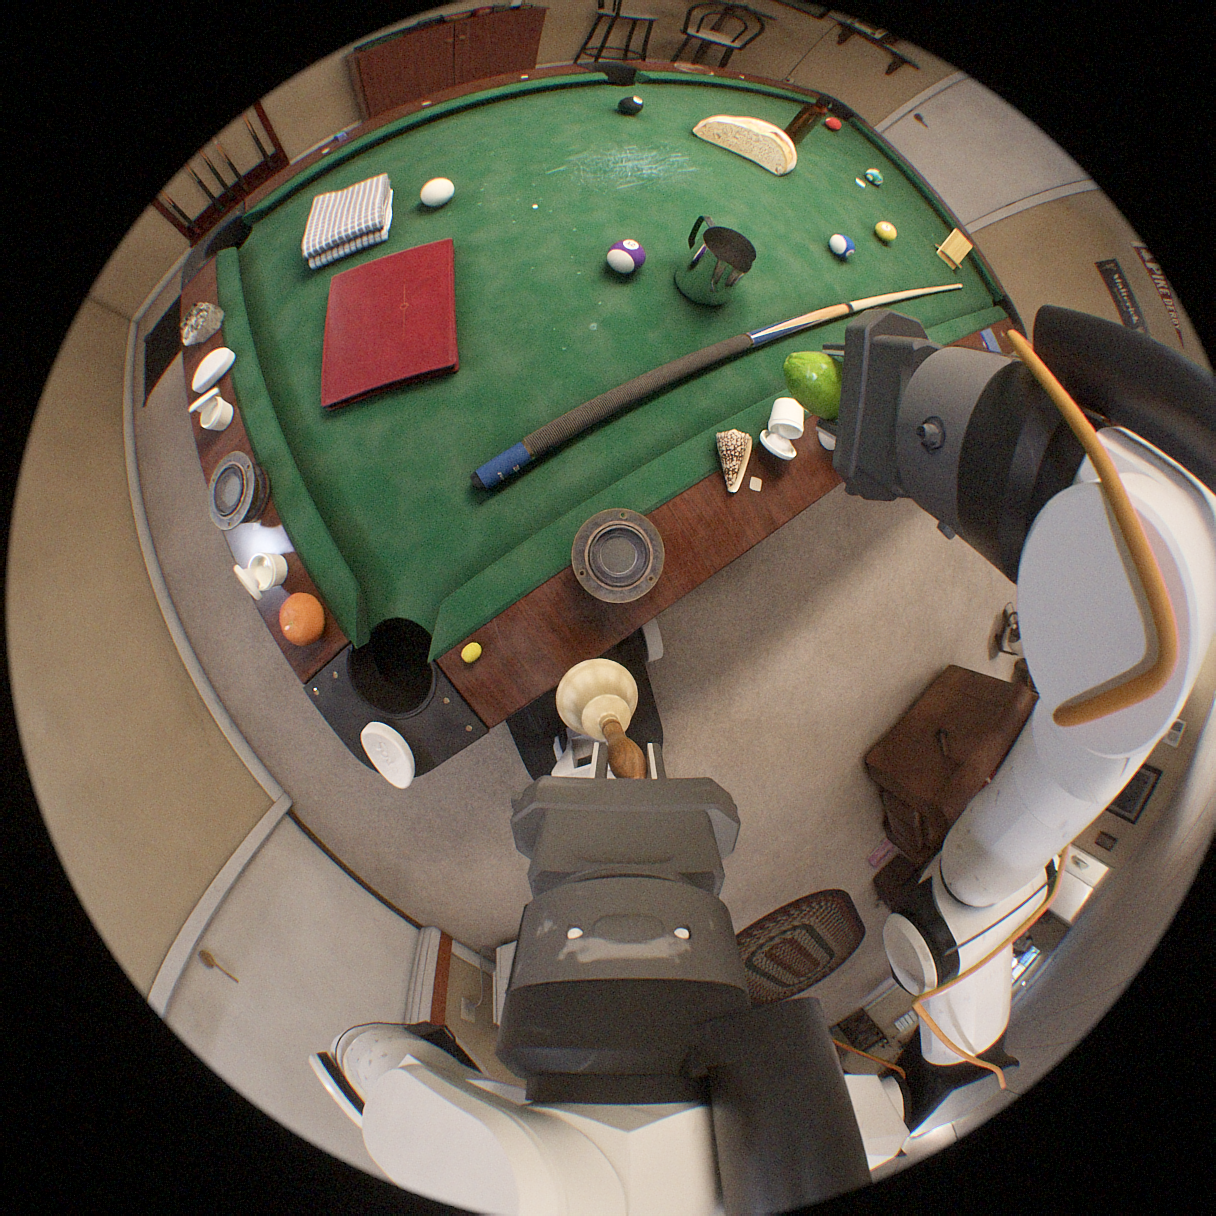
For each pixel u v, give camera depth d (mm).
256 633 1008
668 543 476
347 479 412
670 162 414
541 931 98
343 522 419
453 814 1274
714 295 446
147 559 725
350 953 840
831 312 504
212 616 937
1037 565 61
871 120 607
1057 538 51
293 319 335
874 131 426
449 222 367
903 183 525
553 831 157
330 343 348
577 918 99
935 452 113
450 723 445
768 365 516
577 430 453
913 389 116
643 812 173
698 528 482
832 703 1581
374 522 430
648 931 92
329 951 758
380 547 437
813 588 1469
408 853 1251
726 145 409
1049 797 73
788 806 1622
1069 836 64
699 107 378
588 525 400
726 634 1407
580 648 470
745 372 510
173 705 699
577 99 325
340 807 1162
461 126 296
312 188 246
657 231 443
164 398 656
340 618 398
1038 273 667
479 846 1315
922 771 1349
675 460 464
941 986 94
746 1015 56
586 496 488
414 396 417
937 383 104
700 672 1405
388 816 1215
